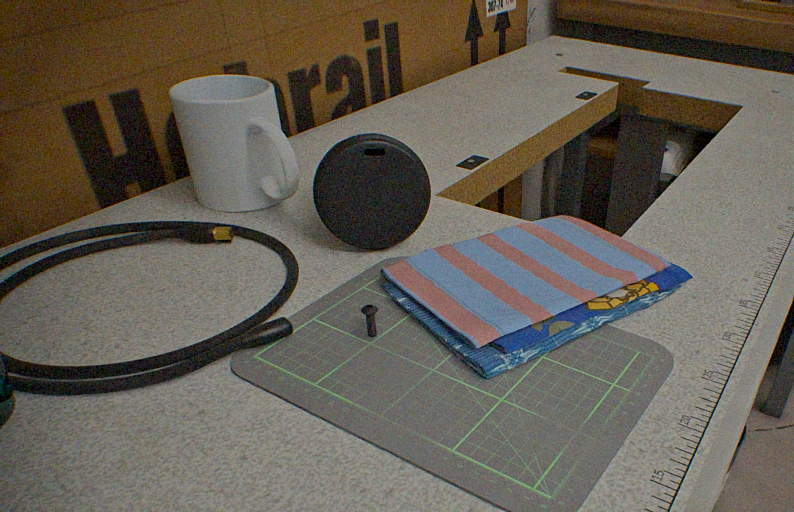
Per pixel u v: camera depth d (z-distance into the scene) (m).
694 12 1.142
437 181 0.648
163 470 0.337
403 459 0.350
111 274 0.483
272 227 0.554
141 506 0.318
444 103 0.849
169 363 0.400
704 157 0.736
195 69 0.637
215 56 0.651
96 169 0.582
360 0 0.801
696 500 0.338
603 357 0.427
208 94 0.577
